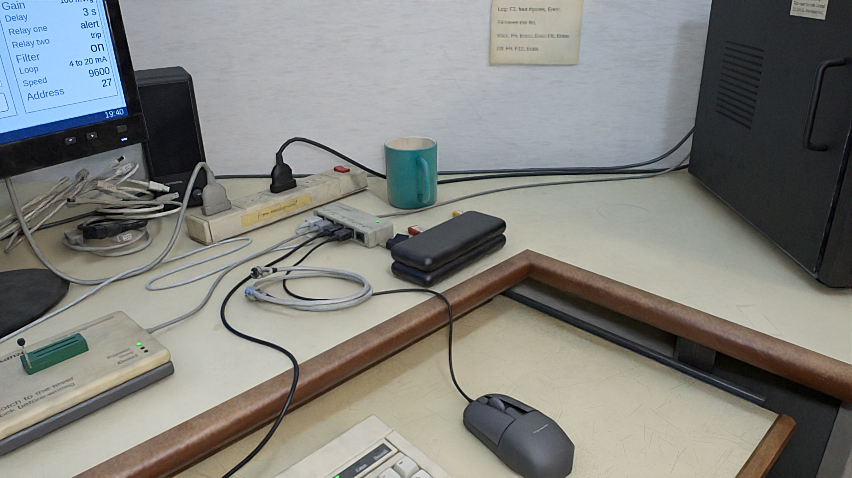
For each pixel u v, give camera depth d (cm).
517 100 104.7
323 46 101.6
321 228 81.7
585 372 68.0
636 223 83.7
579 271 71.1
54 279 69.8
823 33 62.1
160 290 69.6
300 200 89.5
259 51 102.1
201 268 74.6
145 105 85.3
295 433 60.2
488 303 82.7
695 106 104.3
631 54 101.0
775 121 72.2
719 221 83.5
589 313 121.7
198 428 48.4
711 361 65.8
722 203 89.7
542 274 74.1
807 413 81.1
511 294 84.2
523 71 102.6
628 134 106.7
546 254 75.5
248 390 52.3
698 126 94.5
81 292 69.6
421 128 107.1
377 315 63.3
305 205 90.5
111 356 52.2
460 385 66.6
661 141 107.0
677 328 62.7
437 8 98.8
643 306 65.1
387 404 64.0
